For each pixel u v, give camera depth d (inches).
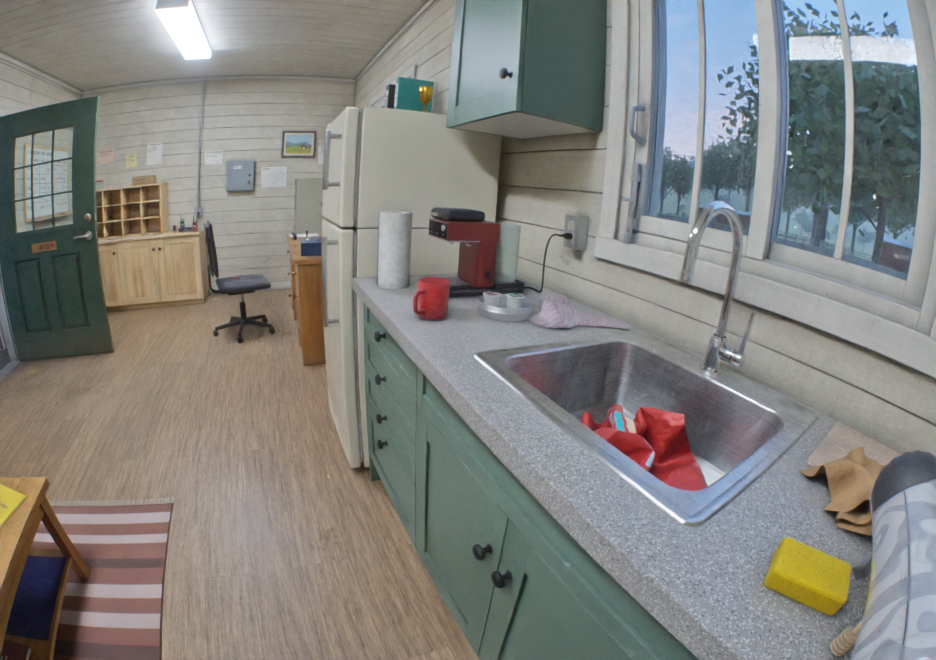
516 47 36.59
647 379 35.06
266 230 170.44
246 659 30.06
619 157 41.46
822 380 23.88
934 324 14.60
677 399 31.93
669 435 27.63
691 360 32.84
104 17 57.63
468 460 29.03
